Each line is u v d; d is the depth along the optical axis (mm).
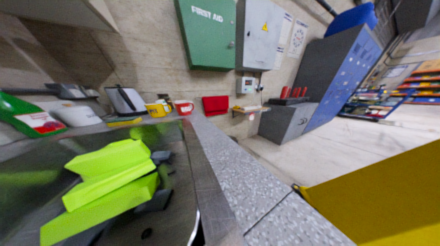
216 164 148
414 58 3472
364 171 356
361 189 356
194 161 155
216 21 529
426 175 244
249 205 94
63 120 345
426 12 1964
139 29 502
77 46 441
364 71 1472
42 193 200
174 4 510
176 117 453
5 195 165
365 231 327
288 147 1235
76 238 144
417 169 257
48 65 397
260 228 78
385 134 1466
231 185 114
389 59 3765
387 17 2018
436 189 229
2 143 241
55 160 236
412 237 259
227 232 76
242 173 130
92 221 142
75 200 152
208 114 921
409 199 260
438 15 3014
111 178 186
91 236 145
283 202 95
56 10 279
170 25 547
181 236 148
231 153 173
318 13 1010
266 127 1385
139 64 564
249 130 1467
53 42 410
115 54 504
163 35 553
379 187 315
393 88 3973
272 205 93
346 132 1581
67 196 149
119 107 478
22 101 258
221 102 878
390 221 283
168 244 141
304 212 87
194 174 131
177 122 402
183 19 465
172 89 708
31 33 380
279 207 91
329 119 1963
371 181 335
